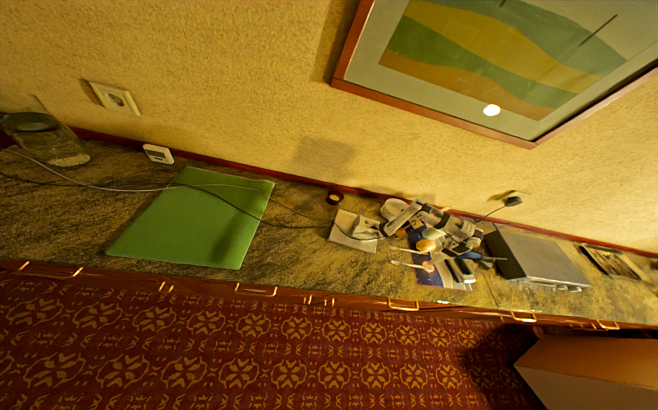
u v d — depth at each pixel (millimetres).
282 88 500
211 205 623
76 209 514
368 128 586
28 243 442
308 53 432
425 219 501
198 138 658
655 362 975
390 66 437
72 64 481
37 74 507
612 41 379
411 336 1337
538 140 567
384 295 593
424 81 459
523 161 660
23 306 941
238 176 729
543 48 394
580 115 497
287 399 982
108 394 845
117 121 618
